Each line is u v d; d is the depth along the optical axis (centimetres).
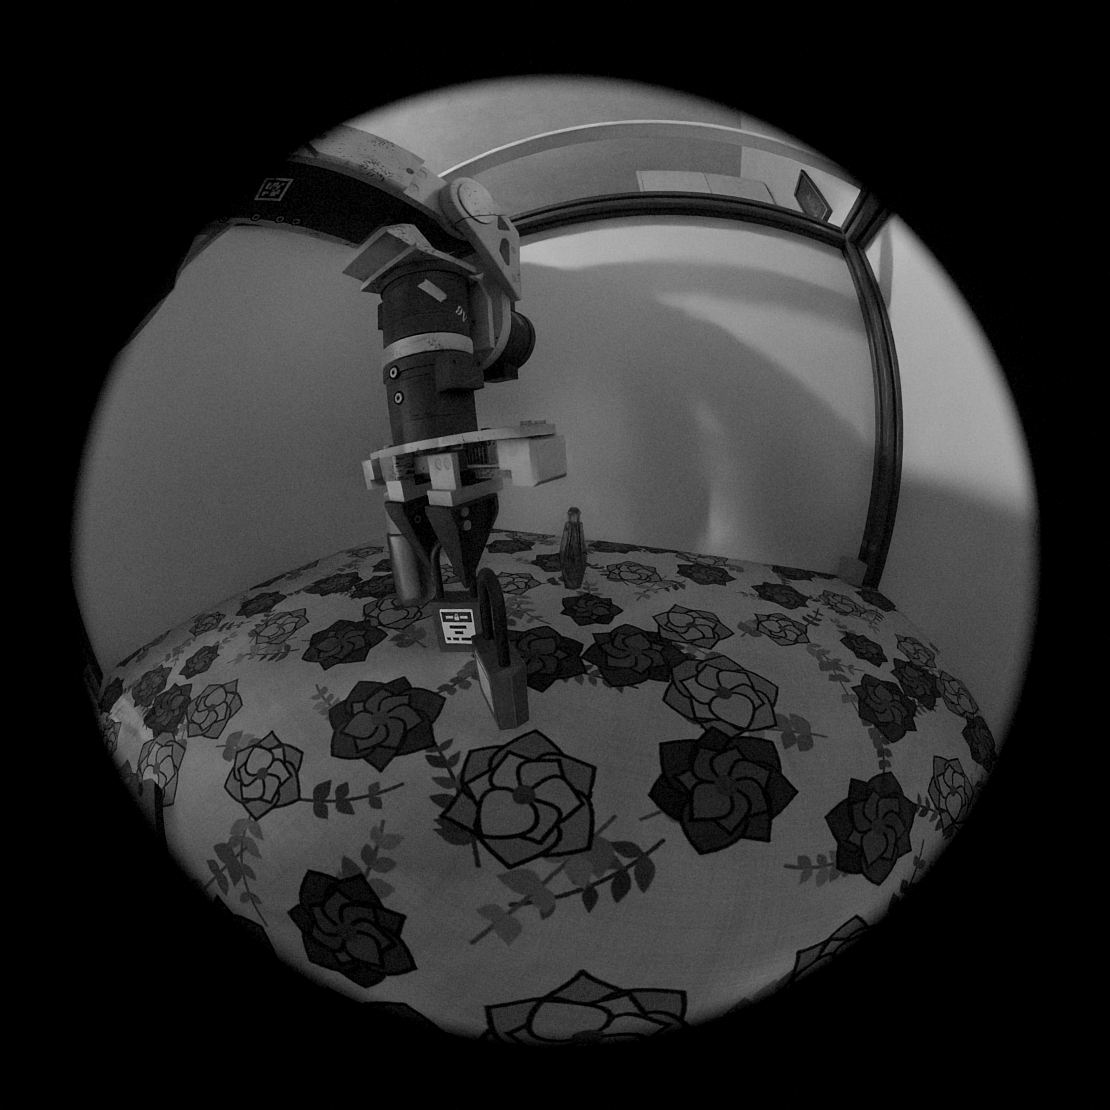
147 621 10.4
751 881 5.1
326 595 28.8
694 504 42.0
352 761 11.0
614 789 11.1
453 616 20.2
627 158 48.1
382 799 9.5
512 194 88.0
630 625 25.2
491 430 12.0
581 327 38.8
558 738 14.3
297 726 11.9
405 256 8.4
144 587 10.3
